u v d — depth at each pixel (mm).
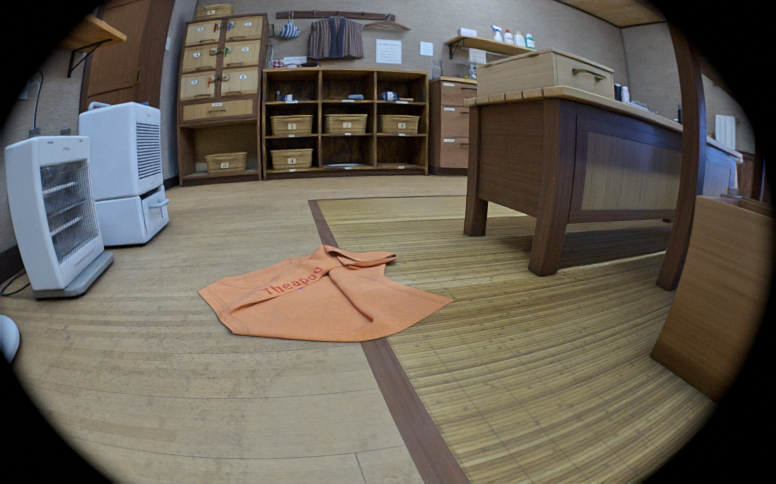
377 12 2239
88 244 597
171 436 233
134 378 310
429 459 235
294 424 280
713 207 243
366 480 211
